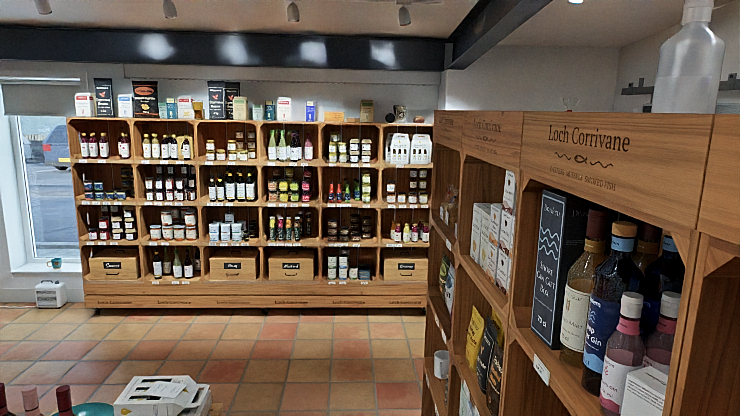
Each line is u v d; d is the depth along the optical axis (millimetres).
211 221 4287
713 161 464
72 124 3842
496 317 1505
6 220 4257
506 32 2840
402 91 4191
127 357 3477
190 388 1531
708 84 620
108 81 3881
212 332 3888
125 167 4147
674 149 519
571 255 876
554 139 818
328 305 4191
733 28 2977
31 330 3855
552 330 908
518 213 1002
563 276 883
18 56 3835
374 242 4102
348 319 4183
